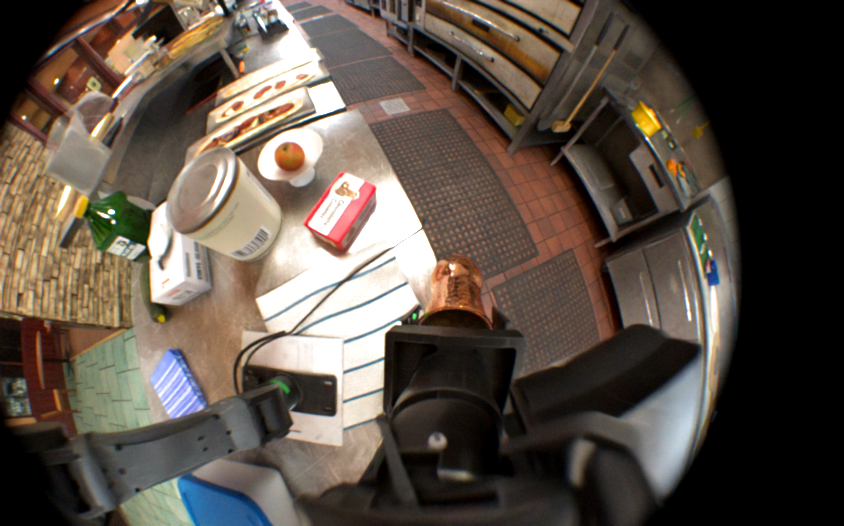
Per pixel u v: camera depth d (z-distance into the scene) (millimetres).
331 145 467
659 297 504
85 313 957
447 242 1310
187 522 936
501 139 1443
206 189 269
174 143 595
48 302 585
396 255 392
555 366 55
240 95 573
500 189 1350
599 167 1031
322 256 408
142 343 421
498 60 884
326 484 308
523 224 1267
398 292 376
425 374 115
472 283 236
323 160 459
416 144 1502
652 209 693
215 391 373
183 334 410
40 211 503
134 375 1373
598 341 993
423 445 56
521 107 982
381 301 376
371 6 2123
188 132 593
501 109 1337
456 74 1412
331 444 319
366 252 398
